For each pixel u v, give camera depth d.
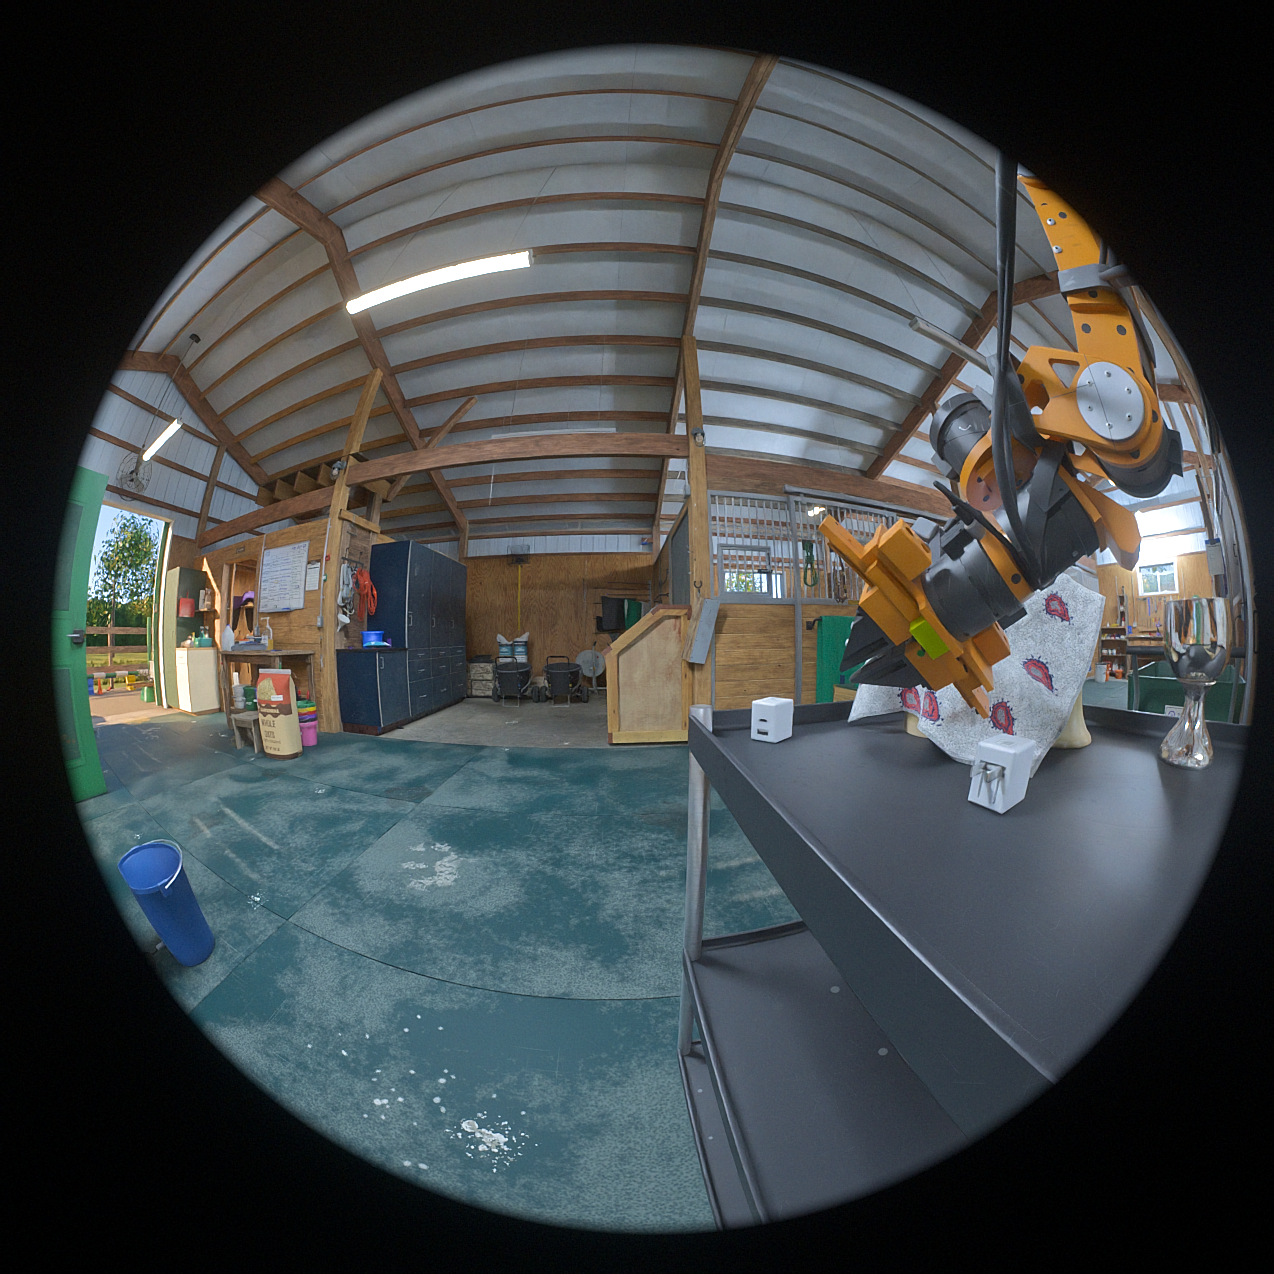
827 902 0.102
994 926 0.062
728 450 5.170
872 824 0.163
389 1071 0.223
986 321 1.972
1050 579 0.126
